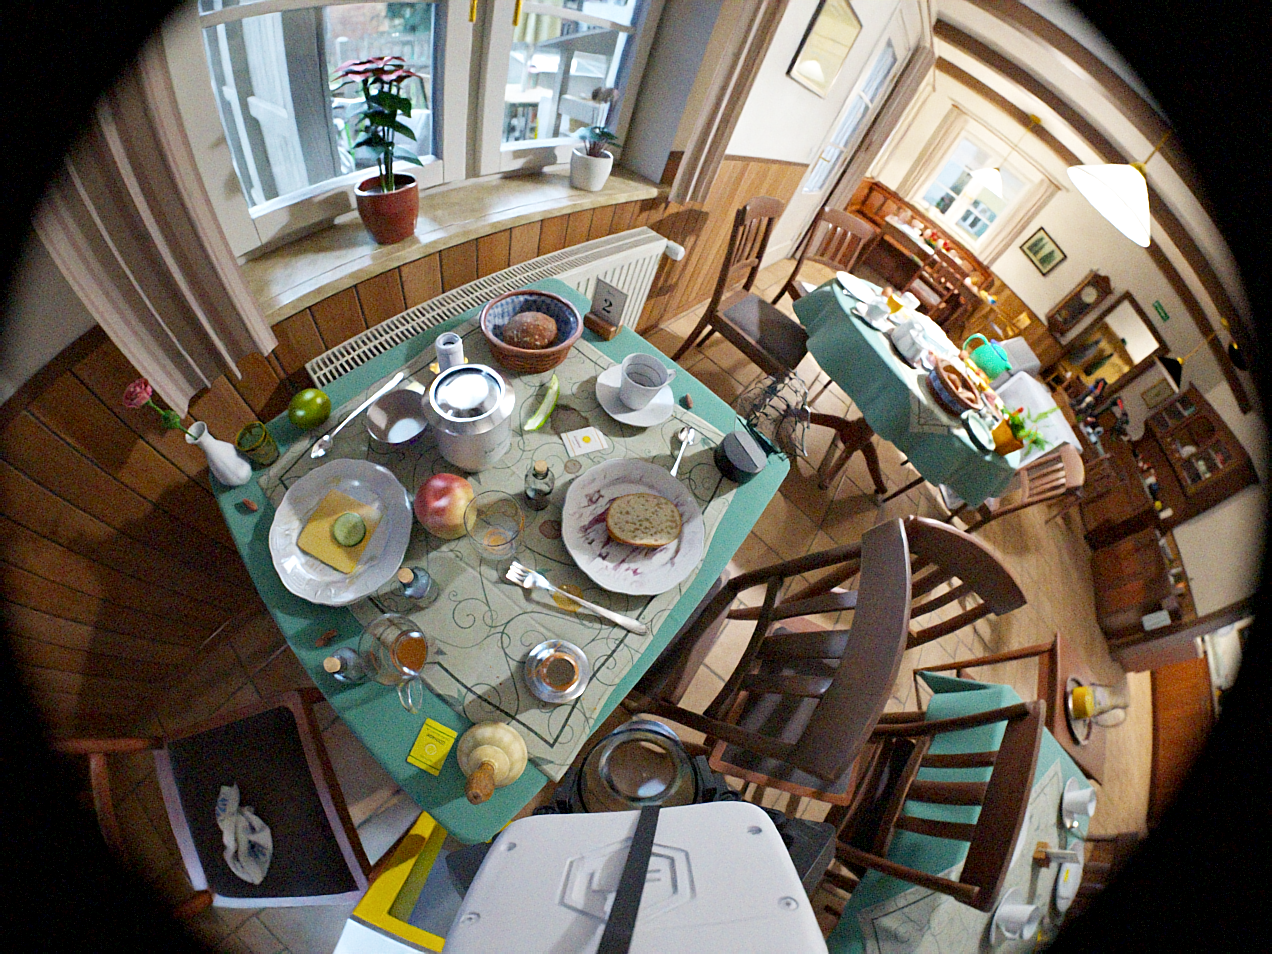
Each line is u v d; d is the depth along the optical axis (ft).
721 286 4.344
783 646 1.865
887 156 10.553
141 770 1.437
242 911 1.167
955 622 2.085
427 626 1.340
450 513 1.386
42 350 0.515
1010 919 0.748
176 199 0.675
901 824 1.516
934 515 6.156
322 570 1.291
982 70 4.890
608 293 2.227
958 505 6.225
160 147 0.494
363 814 2.229
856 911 1.288
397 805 2.380
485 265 2.666
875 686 1.173
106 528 1.118
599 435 2.008
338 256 1.768
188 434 0.998
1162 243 3.904
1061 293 8.741
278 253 1.677
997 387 7.401
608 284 2.179
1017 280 9.844
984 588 1.804
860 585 1.657
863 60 3.863
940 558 1.832
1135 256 5.761
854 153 7.502
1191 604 3.841
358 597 1.253
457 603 1.422
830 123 5.083
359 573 1.337
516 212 2.410
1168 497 6.037
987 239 10.176
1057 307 8.937
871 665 1.270
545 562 1.611
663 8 2.079
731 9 1.925
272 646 2.714
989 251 9.913
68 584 0.908
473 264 2.563
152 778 1.465
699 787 0.463
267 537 1.286
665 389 2.233
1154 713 5.189
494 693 1.283
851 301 4.034
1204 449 4.517
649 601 1.636
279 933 1.200
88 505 0.969
